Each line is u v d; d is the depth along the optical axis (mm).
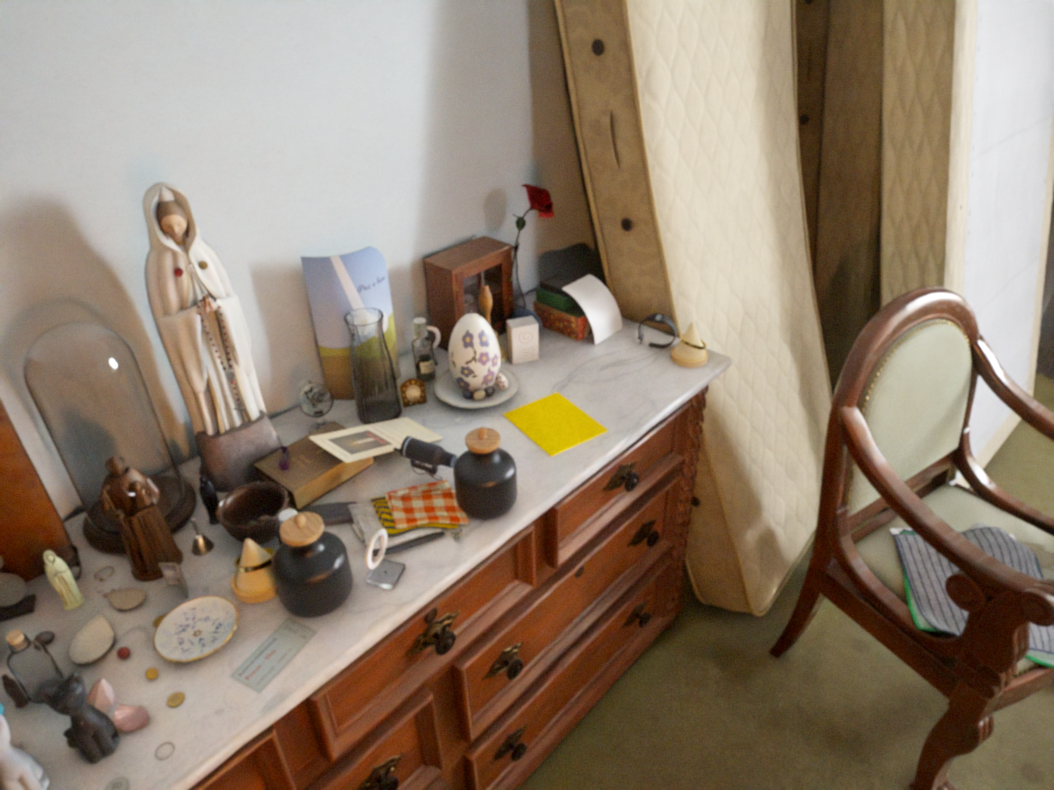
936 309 1497
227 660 893
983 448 2290
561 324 1560
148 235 985
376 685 1037
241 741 811
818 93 2124
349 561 1027
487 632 1222
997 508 1680
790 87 1804
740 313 1730
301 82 1161
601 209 1557
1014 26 1840
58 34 905
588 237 1886
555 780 1569
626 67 1369
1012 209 2088
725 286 1671
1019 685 1330
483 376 1331
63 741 809
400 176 1372
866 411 1431
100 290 1049
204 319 1041
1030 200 2191
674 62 1426
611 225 1558
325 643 911
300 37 1134
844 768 1575
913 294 1464
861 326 2254
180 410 1210
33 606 965
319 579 902
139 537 970
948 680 1367
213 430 1129
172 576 985
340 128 1242
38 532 990
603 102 1434
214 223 1138
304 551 905
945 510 1654
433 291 1468
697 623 1908
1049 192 2293
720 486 1693
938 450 1639
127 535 965
